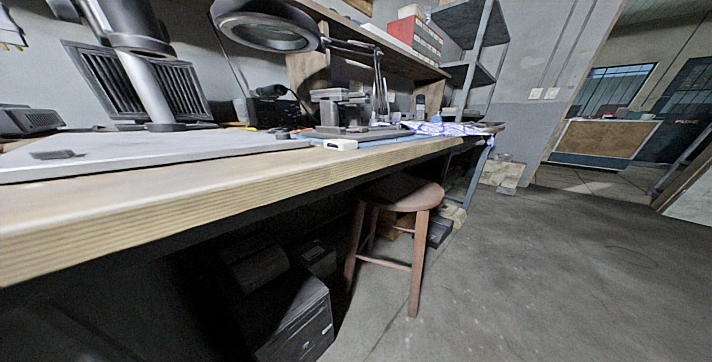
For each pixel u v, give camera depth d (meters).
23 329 0.101
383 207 0.499
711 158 1.291
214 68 0.580
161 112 0.269
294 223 1.038
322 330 0.500
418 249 0.554
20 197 0.085
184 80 0.412
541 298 0.757
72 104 0.425
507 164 1.867
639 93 3.212
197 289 0.596
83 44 0.303
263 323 0.379
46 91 0.398
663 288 0.816
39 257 0.069
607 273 0.890
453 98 2.097
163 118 0.272
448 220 1.118
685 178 1.419
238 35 0.361
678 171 2.827
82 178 0.111
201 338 0.360
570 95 1.571
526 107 1.772
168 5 0.476
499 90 1.854
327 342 0.550
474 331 0.634
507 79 1.787
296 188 0.144
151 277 0.284
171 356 0.215
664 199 1.514
